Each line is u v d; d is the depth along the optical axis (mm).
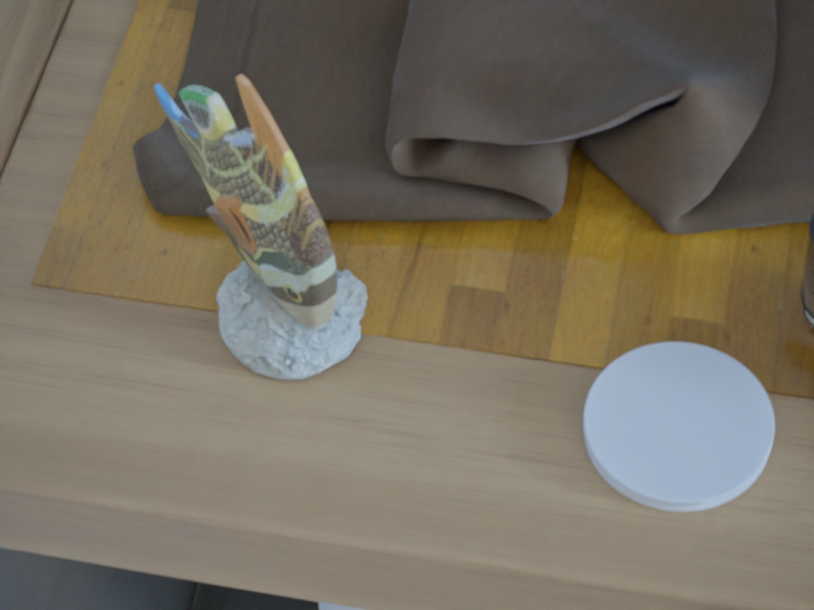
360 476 566
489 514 559
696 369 578
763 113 635
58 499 565
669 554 551
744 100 612
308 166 622
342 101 638
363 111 636
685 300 599
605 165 615
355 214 610
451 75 618
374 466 568
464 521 558
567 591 553
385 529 556
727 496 557
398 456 570
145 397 582
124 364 588
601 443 565
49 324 597
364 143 629
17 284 605
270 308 577
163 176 613
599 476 566
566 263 607
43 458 570
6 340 593
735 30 643
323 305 561
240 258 609
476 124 605
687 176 604
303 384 584
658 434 566
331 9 654
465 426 575
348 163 624
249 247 560
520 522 557
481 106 611
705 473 559
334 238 613
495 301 599
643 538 554
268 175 536
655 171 606
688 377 576
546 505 560
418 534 555
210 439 573
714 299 599
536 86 618
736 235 613
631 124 607
